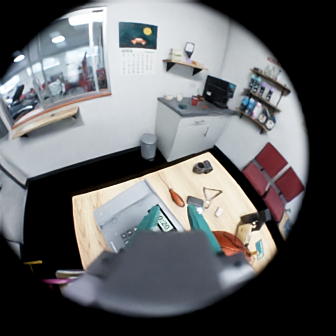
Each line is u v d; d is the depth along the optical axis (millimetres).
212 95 1250
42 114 774
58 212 1004
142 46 733
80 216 277
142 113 1365
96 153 1529
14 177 867
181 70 1066
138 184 269
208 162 390
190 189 363
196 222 84
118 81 945
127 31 569
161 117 1350
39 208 967
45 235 750
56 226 874
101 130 1297
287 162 608
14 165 887
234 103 1248
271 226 740
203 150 1828
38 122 735
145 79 1033
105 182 1385
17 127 669
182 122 1053
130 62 833
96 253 206
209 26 585
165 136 1402
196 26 601
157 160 1694
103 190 350
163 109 1242
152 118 1489
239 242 103
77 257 688
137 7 369
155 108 1382
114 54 718
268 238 170
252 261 135
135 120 1404
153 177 397
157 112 1408
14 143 738
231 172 1542
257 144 1072
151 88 1143
